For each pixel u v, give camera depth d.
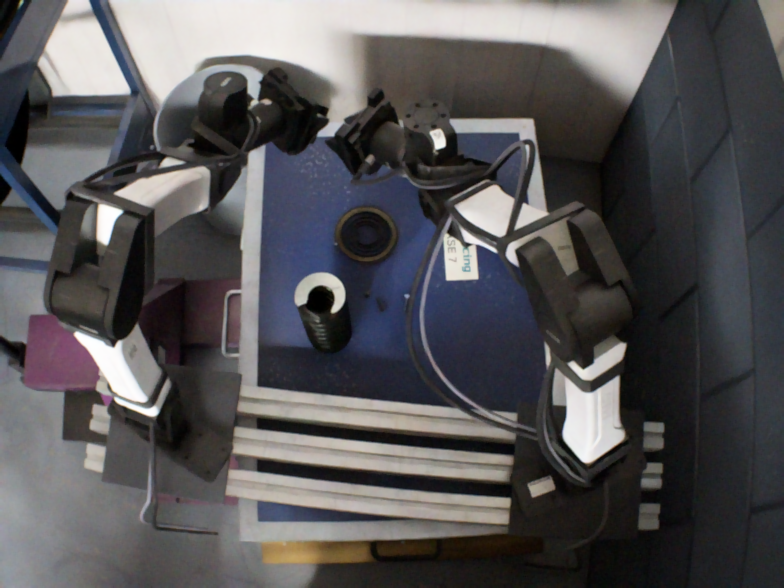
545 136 1.818
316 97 1.765
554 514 0.965
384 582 1.540
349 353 1.092
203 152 0.850
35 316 1.298
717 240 1.064
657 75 1.411
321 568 1.550
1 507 1.568
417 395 1.071
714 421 1.000
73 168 1.899
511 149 0.787
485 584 1.537
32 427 1.647
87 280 0.652
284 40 1.555
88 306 0.646
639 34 1.380
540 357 1.091
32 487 1.593
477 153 1.210
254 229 1.160
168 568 1.540
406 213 1.171
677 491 1.103
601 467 0.849
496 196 0.796
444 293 1.125
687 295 1.192
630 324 0.693
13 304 1.759
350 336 1.094
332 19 1.472
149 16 1.479
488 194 0.808
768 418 0.817
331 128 1.225
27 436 1.638
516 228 0.721
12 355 1.273
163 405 0.870
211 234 1.826
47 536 1.551
